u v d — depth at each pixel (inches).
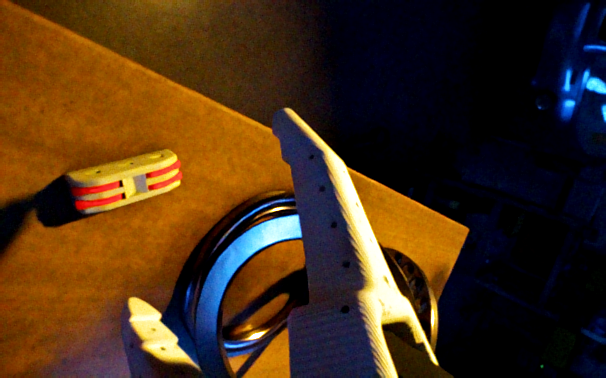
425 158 89.75
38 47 4.33
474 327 205.77
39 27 4.28
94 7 32.43
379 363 2.37
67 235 5.26
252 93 47.61
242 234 6.96
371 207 11.17
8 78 4.23
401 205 12.58
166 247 6.51
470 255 148.63
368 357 2.41
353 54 58.96
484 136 108.21
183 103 5.88
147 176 5.36
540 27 70.15
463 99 94.69
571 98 69.57
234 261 6.89
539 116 75.29
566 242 63.63
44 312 5.37
